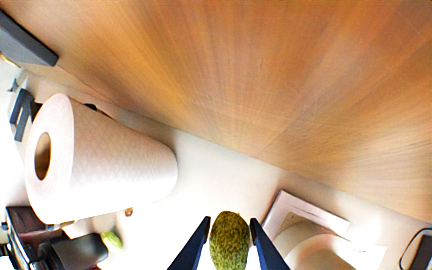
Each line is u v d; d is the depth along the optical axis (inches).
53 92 16.92
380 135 2.01
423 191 2.37
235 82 2.88
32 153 3.65
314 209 9.90
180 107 6.07
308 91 2.18
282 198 10.39
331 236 6.82
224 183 11.52
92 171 4.01
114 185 5.15
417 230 6.95
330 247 6.58
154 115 10.55
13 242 18.59
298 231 8.39
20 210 29.17
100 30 2.30
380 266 7.47
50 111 3.84
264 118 3.96
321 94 2.07
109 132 5.26
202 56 2.45
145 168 7.38
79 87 12.16
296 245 7.08
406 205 5.06
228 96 3.59
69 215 3.38
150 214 11.59
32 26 2.00
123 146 5.90
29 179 3.45
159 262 10.63
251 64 2.20
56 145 3.45
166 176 9.98
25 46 2.50
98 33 2.42
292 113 3.07
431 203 2.50
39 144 3.79
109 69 4.51
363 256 8.39
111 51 3.16
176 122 9.79
